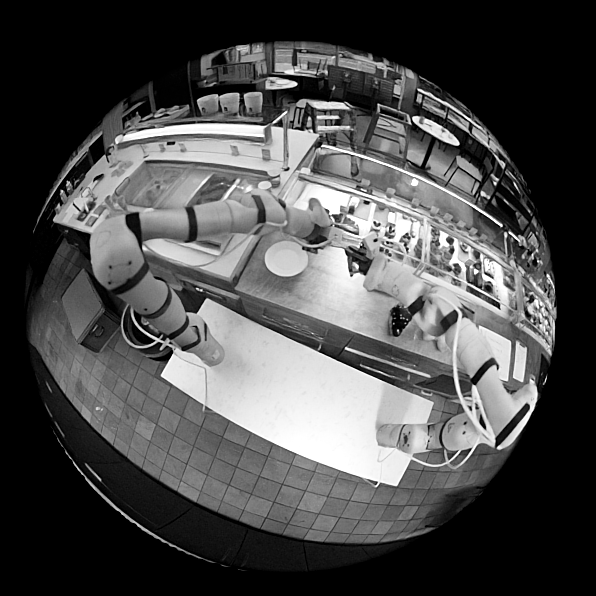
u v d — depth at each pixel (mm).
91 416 1464
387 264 591
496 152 2221
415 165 2582
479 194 2137
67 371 1591
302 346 1020
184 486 1331
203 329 747
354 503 1305
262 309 1119
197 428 1517
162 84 1976
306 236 671
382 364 1193
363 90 2739
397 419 899
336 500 1323
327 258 1077
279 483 1384
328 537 1177
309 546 1018
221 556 596
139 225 358
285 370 982
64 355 1648
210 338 822
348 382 963
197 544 649
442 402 1573
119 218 346
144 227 389
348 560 737
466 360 373
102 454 1079
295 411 921
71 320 1457
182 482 1344
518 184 1448
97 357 1672
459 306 438
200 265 499
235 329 1044
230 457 1448
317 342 1244
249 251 1052
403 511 1230
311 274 1046
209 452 1455
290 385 960
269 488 1366
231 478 1388
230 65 1631
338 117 2136
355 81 2607
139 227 357
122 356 1691
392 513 1235
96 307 1503
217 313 1071
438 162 2753
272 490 1360
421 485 1317
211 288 1207
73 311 1487
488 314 983
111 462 1073
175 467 1389
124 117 2118
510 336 934
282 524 1242
